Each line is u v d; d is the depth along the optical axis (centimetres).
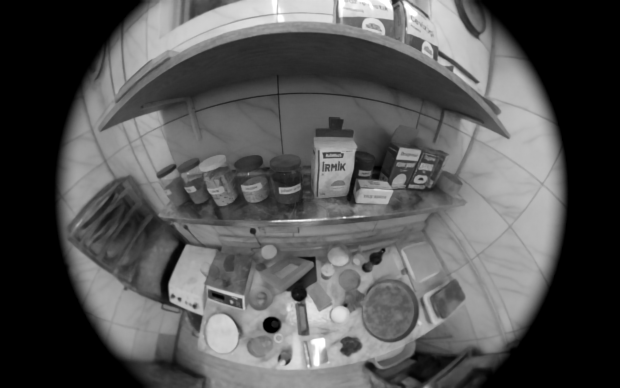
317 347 40.2
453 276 54.7
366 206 39.7
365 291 64.4
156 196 54.9
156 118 29.5
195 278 63.5
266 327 44.9
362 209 38.7
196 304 51.4
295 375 55.1
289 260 76.5
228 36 7.8
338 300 61.4
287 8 16.1
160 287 47.1
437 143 48.3
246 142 45.6
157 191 53.6
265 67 22.4
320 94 37.1
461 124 39.6
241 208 38.1
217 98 33.1
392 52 10.8
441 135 45.2
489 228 34.8
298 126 44.0
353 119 43.1
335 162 35.1
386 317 49.4
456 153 51.5
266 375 51.6
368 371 49.1
